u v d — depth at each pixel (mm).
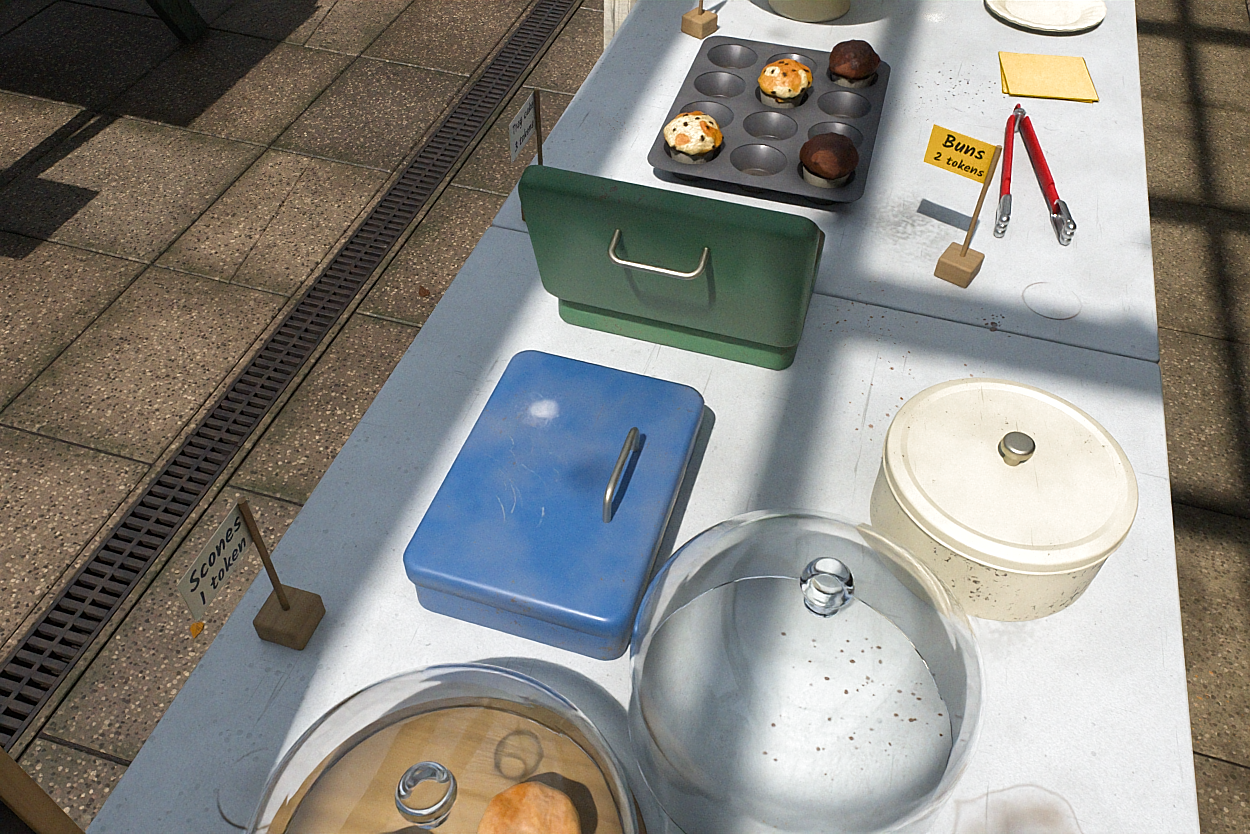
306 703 780
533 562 789
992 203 1242
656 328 1041
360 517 901
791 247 834
